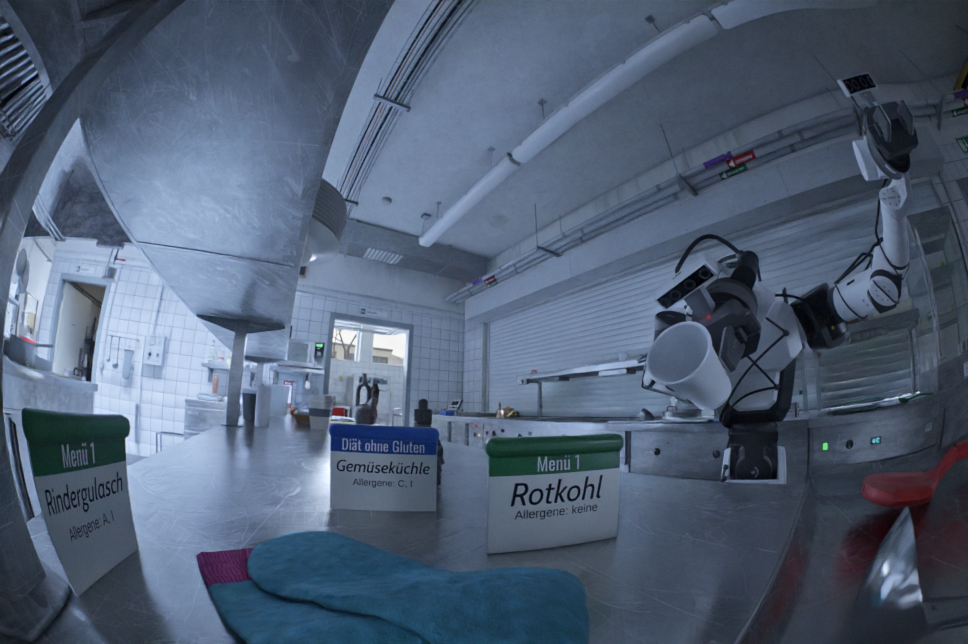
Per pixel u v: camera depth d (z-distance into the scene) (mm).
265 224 393
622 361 2377
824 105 1119
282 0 110
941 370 358
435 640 74
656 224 2250
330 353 3839
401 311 4478
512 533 200
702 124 1918
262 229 405
